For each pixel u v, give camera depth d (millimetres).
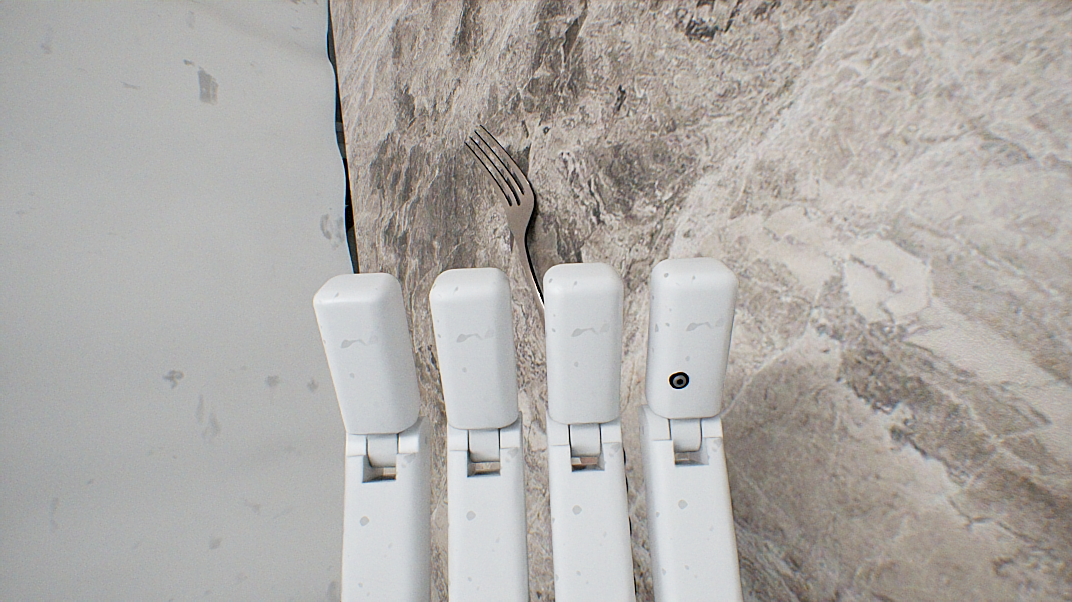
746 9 179
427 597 95
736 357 173
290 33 460
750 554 165
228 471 298
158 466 276
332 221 415
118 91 331
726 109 182
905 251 140
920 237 138
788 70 167
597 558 90
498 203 274
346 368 86
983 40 131
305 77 441
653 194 202
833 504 148
